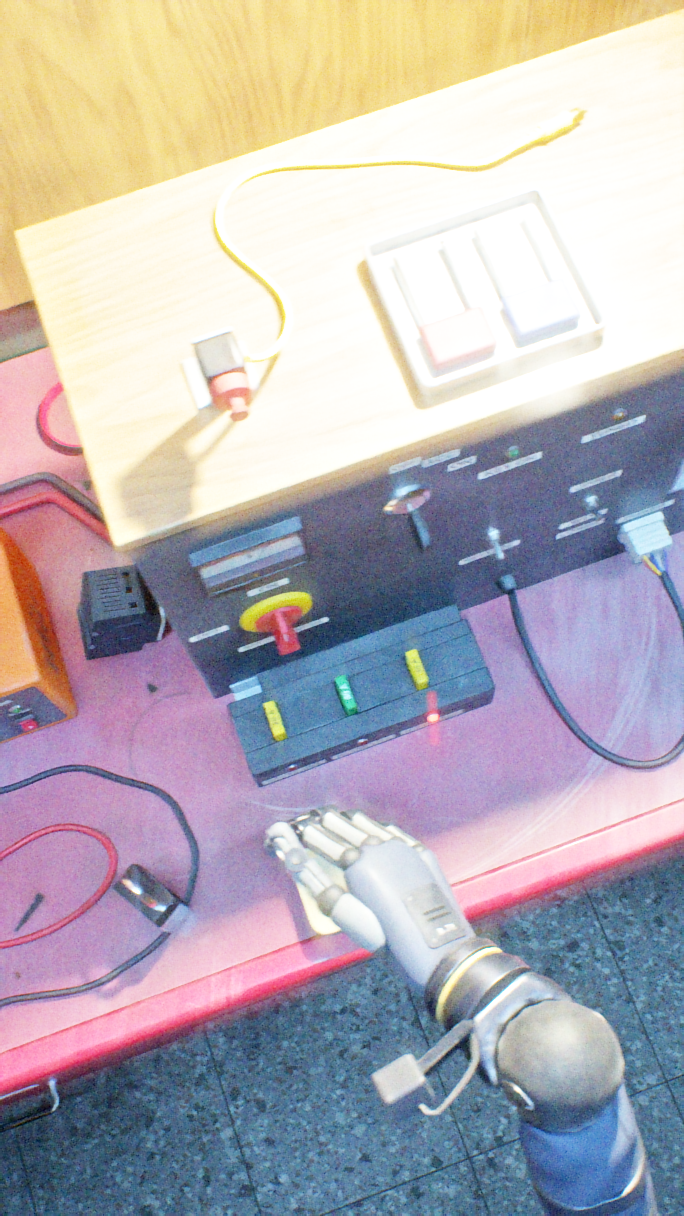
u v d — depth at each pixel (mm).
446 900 798
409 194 792
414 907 780
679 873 1832
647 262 766
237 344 681
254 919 1012
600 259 768
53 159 955
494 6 969
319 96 992
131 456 742
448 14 960
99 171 984
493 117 808
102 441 746
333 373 753
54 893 1028
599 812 1024
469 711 1059
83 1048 987
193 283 779
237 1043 1789
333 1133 1742
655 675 1060
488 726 1053
